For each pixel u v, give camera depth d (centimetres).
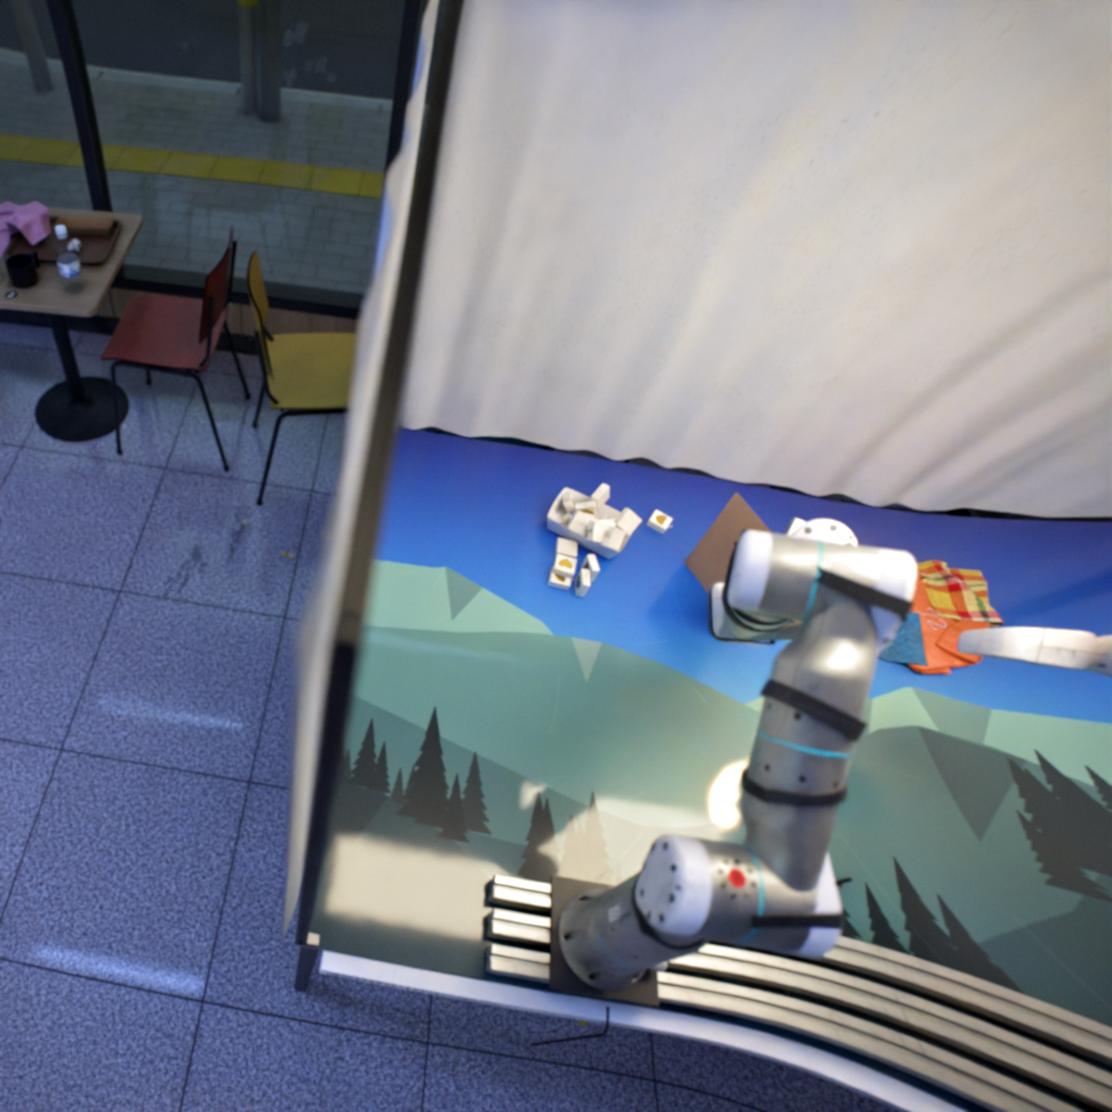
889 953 121.6
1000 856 135.9
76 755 227.5
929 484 177.1
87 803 219.5
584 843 133.5
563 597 162.9
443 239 147.5
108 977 194.3
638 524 175.4
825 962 123.0
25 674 241.8
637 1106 182.5
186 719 235.3
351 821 134.0
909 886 131.6
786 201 131.4
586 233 142.1
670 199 133.4
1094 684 156.4
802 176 128.4
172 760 227.7
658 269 145.2
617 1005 119.2
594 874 130.5
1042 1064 117.7
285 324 317.0
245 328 322.1
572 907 121.2
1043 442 165.6
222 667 246.0
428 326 164.8
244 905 205.8
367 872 129.2
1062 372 153.0
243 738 232.5
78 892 205.8
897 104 121.3
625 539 168.2
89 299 235.3
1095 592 169.0
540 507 177.1
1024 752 147.3
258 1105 179.8
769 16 114.6
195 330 271.0
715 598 120.4
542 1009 118.6
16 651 246.3
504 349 167.2
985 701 153.0
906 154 126.3
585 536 170.3
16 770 224.1
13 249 249.2
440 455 185.2
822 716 80.5
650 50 117.0
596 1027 191.9
